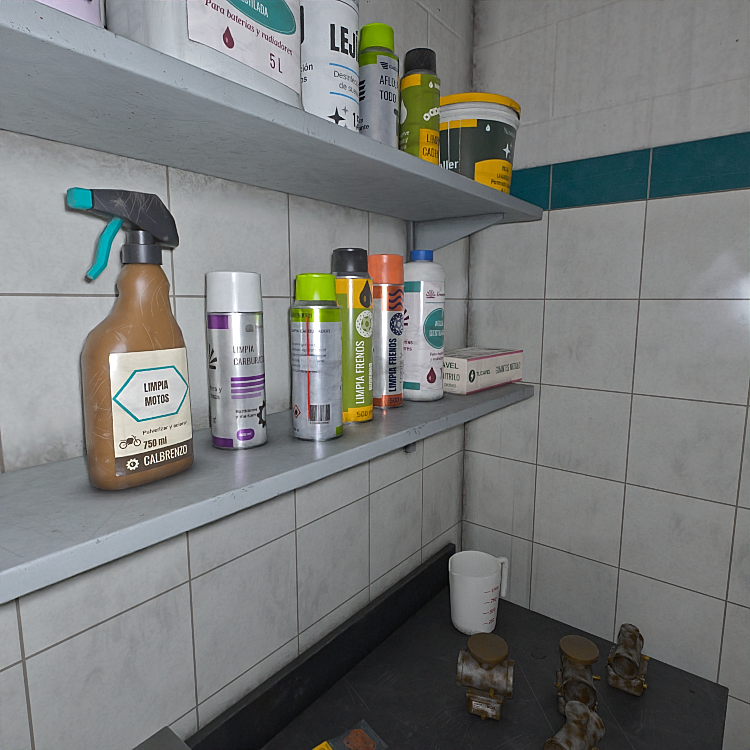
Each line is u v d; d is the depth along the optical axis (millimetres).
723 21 902
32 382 530
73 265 551
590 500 1137
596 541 1139
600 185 1049
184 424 499
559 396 1154
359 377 701
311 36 624
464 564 1179
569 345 1128
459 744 827
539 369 1177
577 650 880
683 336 988
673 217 977
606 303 1070
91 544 363
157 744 487
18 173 504
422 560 1209
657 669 998
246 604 788
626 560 1102
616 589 1123
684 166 955
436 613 1174
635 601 1100
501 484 1271
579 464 1143
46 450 546
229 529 749
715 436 973
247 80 486
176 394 487
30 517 401
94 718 614
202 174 663
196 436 641
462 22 1150
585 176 1066
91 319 571
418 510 1174
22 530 378
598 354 1091
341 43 630
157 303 471
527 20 1114
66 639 580
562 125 1093
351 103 651
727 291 936
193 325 672
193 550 703
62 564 348
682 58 946
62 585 571
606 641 1079
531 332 1179
